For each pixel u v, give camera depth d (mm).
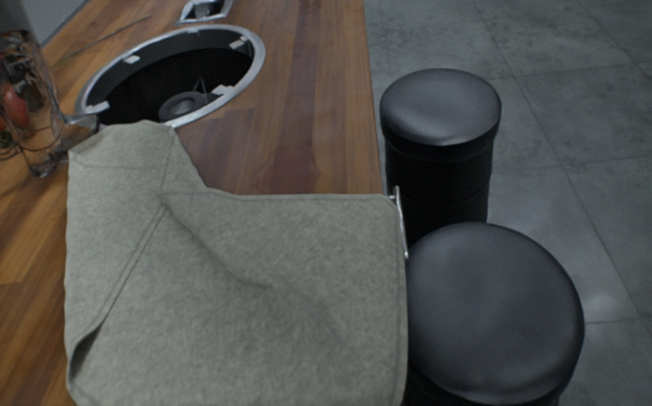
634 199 1569
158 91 1072
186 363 448
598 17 2532
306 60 867
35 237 610
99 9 1237
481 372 714
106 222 606
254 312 480
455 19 2725
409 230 1348
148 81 1048
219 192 611
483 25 2627
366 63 829
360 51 865
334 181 614
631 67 2142
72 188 662
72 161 699
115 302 512
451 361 734
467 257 877
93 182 674
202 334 469
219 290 506
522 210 1600
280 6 1076
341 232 545
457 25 2666
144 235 578
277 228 562
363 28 934
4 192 692
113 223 602
